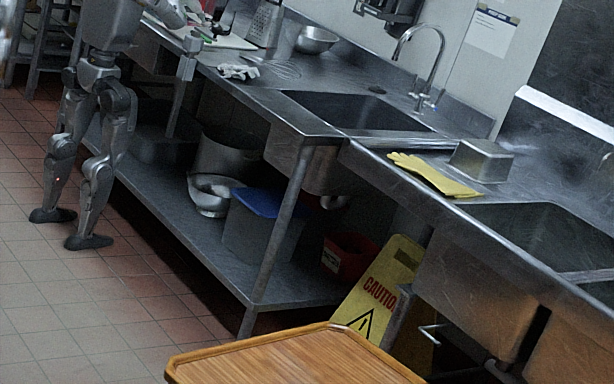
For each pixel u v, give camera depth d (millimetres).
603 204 2921
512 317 2458
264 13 3708
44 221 3779
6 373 2840
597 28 2963
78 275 3475
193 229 3585
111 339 3147
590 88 2987
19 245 3569
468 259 2573
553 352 2358
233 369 2328
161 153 4053
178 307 3446
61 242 3673
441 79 3493
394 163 2844
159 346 3181
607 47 2936
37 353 2971
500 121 3279
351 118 3506
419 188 2634
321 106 3401
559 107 3062
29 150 4409
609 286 2454
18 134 4552
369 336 3046
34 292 3293
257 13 3732
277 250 3098
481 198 2776
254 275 3366
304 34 3928
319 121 3032
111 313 3294
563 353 2335
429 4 3533
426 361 3166
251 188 3509
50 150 3642
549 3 3107
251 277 3346
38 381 2843
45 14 4810
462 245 2511
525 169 3153
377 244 3786
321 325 2615
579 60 3017
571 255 2864
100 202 3591
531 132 3131
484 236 2450
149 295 3472
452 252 2618
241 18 4132
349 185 3185
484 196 2796
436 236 2666
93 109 3641
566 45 3055
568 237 2871
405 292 2729
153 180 3917
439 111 3479
